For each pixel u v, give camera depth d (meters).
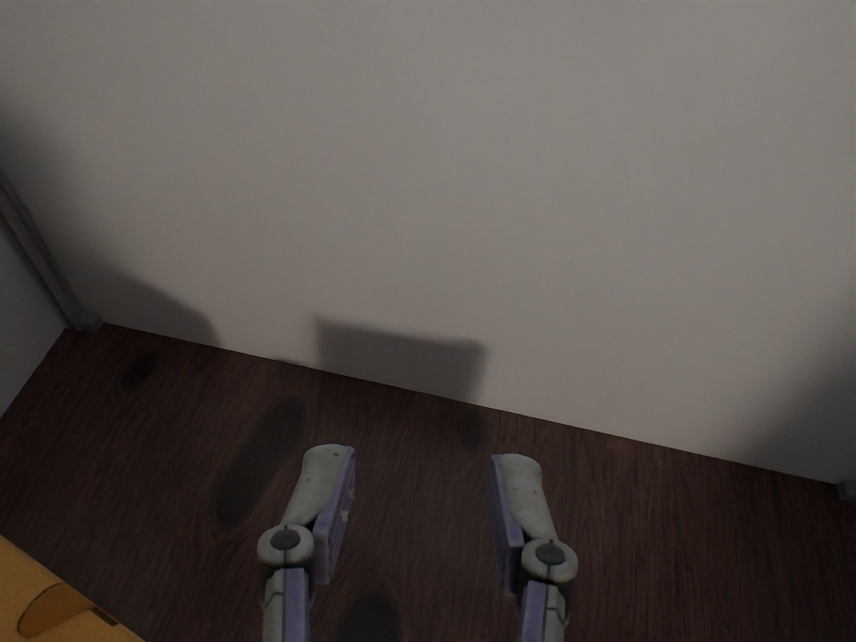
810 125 0.393
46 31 0.457
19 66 0.487
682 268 0.507
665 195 0.456
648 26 0.367
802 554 0.658
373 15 0.396
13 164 0.577
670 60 0.380
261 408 0.713
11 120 0.534
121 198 0.583
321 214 0.544
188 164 0.531
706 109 0.399
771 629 0.610
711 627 0.607
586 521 0.662
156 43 0.445
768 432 0.659
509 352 0.644
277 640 0.111
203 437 0.687
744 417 0.647
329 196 0.526
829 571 0.649
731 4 0.349
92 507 0.632
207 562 0.608
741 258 0.486
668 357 0.597
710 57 0.373
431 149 0.467
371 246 0.563
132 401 0.706
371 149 0.479
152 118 0.500
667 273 0.514
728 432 0.674
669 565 0.640
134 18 0.433
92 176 0.567
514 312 0.593
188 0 0.414
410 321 0.638
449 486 0.674
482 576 0.620
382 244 0.558
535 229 0.507
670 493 0.688
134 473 0.656
